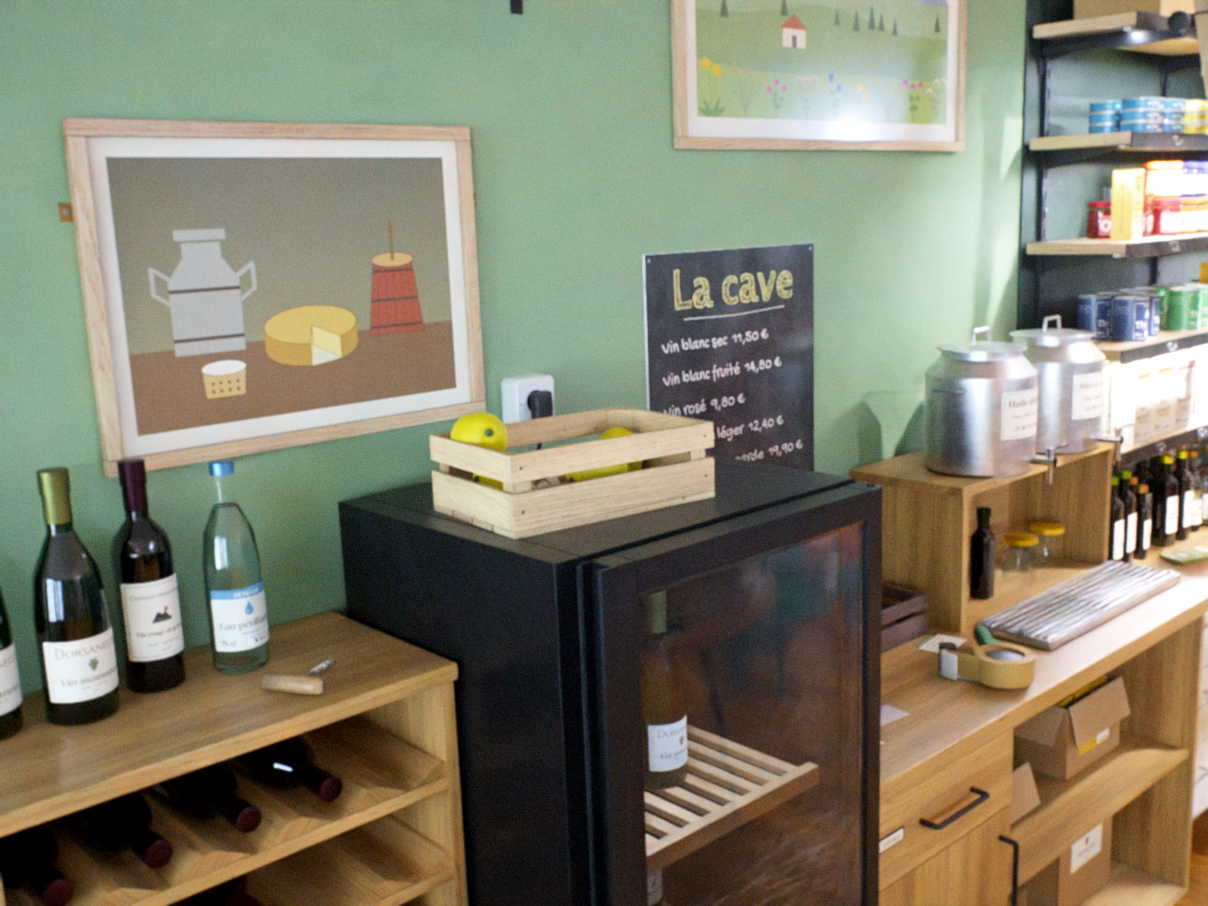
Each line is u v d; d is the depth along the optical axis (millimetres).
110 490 1633
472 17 1930
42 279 1542
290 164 1742
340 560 1888
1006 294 3134
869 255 2716
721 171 2360
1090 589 2794
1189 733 2951
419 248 1906
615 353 2229
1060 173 3230
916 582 2665
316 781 1552
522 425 1809
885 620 2498
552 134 2068
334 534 1875
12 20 1482
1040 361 2775
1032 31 3049
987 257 3050
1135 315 3090
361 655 1682
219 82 1666
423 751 1692
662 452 1700
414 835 1736
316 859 1695
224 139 1672
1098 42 2978
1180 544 3545
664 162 2254
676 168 2277
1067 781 2821
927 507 2612
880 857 2006
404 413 1913
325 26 1762
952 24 2810
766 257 2474
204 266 1675
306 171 1760
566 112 2083
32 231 1527
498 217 2012
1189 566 3336
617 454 1655
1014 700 2249
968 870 2215
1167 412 3267
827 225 2602
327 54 1769
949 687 2320
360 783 1603
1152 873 3081
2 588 1555
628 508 1682
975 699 2260
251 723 1467
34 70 1506
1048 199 3204
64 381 1576
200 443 1702
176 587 1586
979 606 2771
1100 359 2793
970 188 2960
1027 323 3209
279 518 1808
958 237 2950
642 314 2263
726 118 2339
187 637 1733
